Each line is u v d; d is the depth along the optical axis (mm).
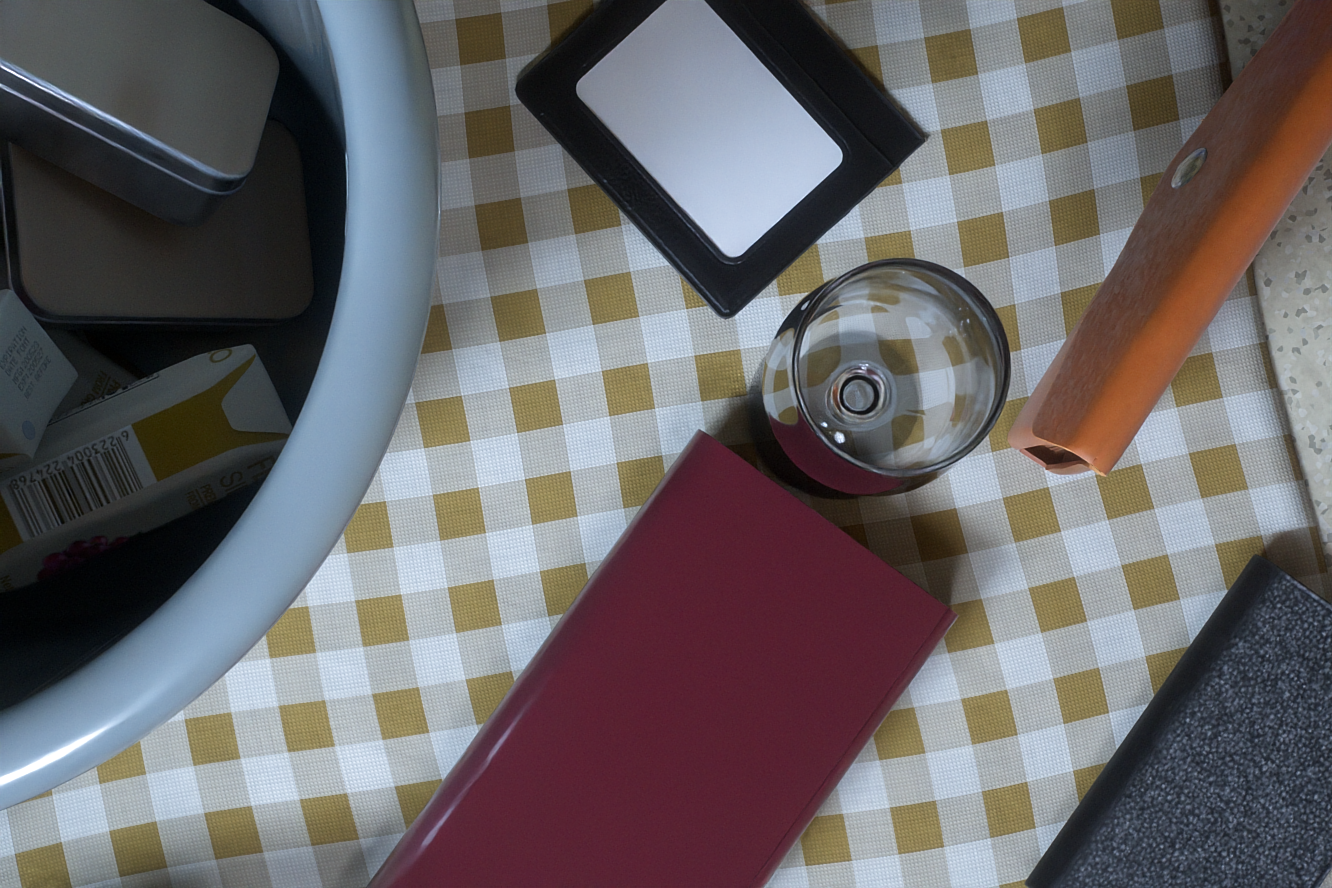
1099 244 837
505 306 835
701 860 805
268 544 561
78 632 762
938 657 832
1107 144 838
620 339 835
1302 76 741
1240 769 817
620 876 804
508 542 833
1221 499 834
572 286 835
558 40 838
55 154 738
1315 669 819
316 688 831
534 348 835
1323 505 836
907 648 807
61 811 829
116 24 747
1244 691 817
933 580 833
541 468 833
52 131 732
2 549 734
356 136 567
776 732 806
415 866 804
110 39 742
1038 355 836
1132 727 824
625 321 835
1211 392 835
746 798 805
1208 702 817
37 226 745
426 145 568
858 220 837
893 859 829
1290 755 818
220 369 745
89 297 753
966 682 832
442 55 838
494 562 832
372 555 832
